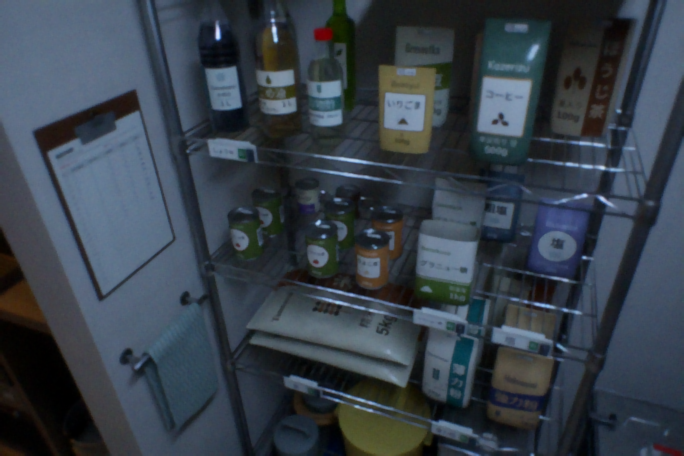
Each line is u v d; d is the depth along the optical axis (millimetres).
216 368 1393
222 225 1295
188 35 1048
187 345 1125
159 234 1059
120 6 873
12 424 1938
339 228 1165
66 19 781
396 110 876
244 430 1527
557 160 1191
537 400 1092
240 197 1354
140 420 1122
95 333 951
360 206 1388
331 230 1087
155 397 1158
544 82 1112
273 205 1222
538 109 1147
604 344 881
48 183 802
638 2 974
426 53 966
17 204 808
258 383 1664
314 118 914
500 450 1146
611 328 860
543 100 1133
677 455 1119
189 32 1050
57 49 775
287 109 952
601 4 998
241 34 1226
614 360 1423
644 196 732
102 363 987
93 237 896
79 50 812
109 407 1083
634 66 1014
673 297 1260
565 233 1032
